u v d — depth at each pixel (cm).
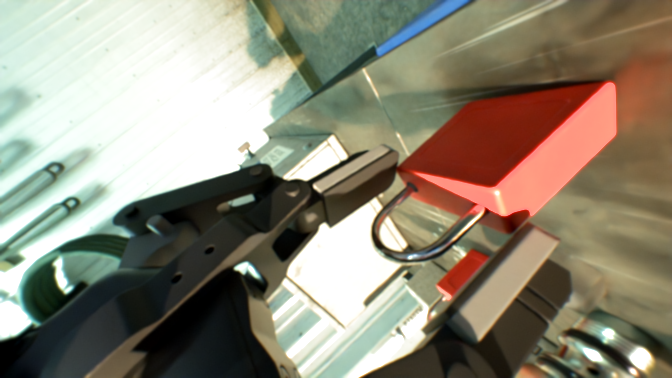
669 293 8.2
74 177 172.8
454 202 6.9
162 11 165.7
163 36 169.5
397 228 33.8
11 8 141.6
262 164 8.3
